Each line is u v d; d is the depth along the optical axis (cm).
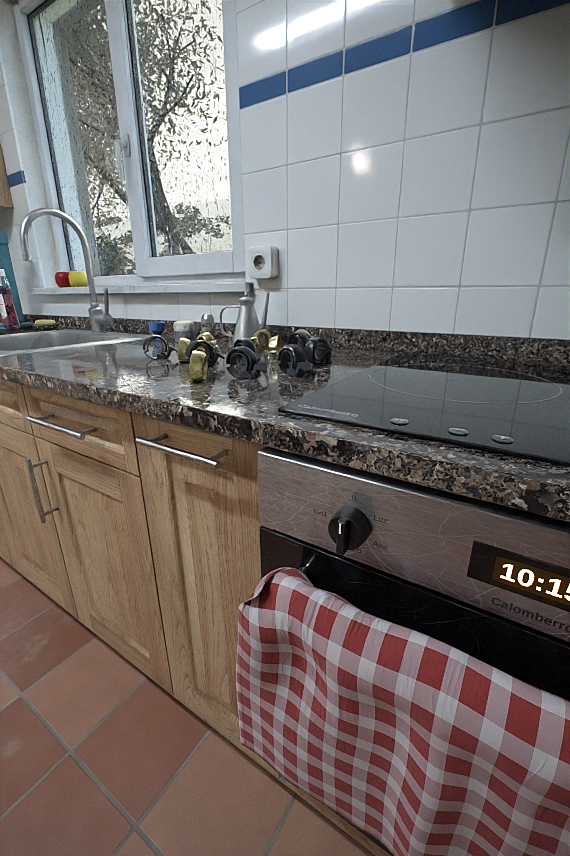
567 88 65.4
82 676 108.7
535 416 43.1
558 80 65.7
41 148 162.2
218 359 85.1
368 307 95.7
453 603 36.9
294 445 42.4
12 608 132.5
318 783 44.5
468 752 31.4
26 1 142.7
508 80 69.3
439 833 35.5
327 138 89.6
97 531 85.8
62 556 101.9
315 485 42.1
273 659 42.7
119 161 130.2
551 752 27.6
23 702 101.7
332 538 40.1
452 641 38.1
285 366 70.3
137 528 75.1
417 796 35.4
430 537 36.2
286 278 106.0
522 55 67.3
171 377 67.5
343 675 36.4
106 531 83.3
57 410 80.7
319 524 43.4
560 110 66.6
